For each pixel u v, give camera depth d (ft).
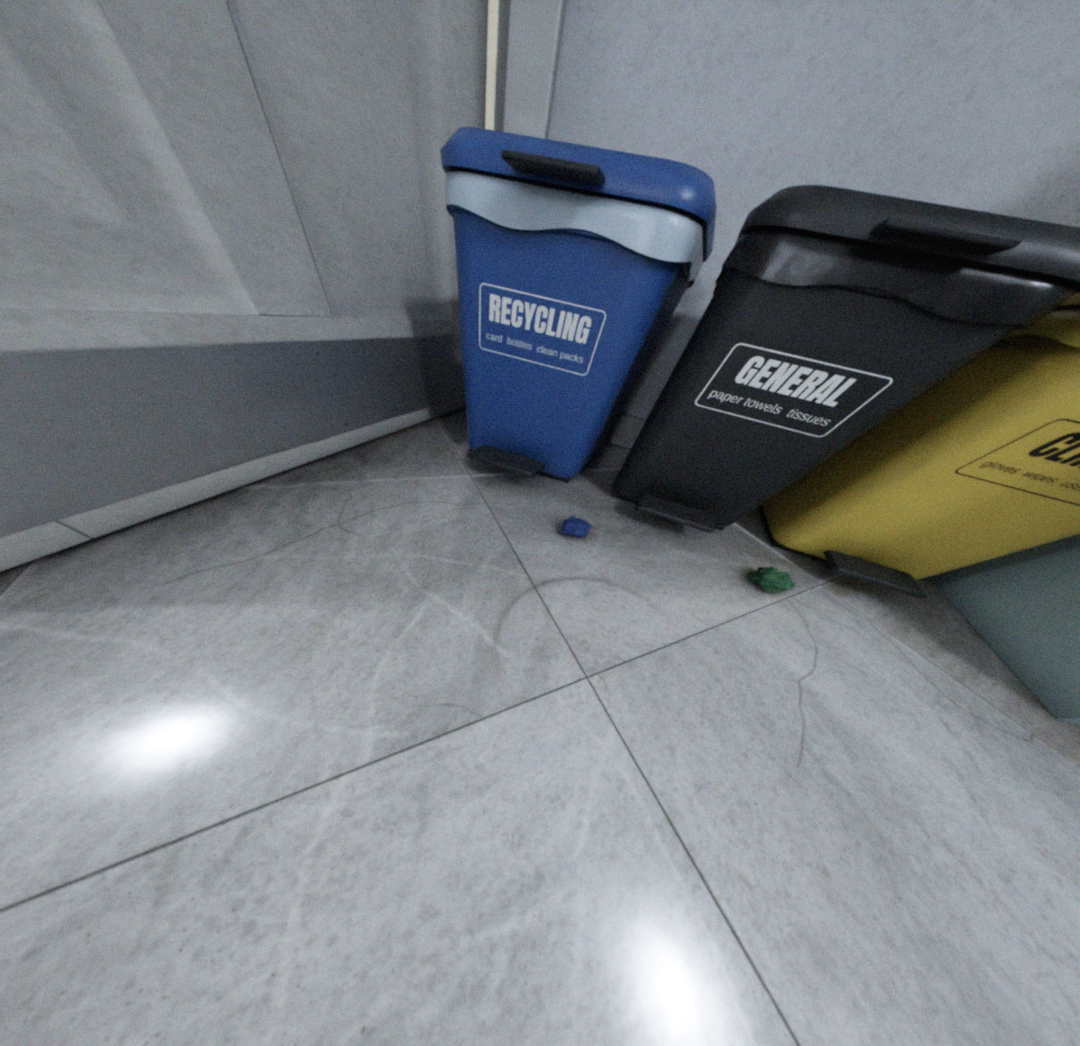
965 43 0.985
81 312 0.740
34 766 0.581
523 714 0.806
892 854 0.715
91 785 0.575
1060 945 0.645
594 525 1.556
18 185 0.614
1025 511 1.122
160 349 0.879
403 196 1.282
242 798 0.597
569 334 1.161
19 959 0.436
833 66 1.082
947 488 1.148
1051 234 0.673
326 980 0.466
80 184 0.668
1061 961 0.626
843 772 0.838
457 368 2.171
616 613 1.131
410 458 1.751
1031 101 1.019
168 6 0.653
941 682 1.155
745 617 1.237
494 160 0.853
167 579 0.919
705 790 0.747
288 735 0.685
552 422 1.509
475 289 1.149
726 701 0.938
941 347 0.864
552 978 0.503
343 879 0.543
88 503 0.903
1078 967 0.624
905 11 0.978
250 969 0.461
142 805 0.567
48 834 0.523
